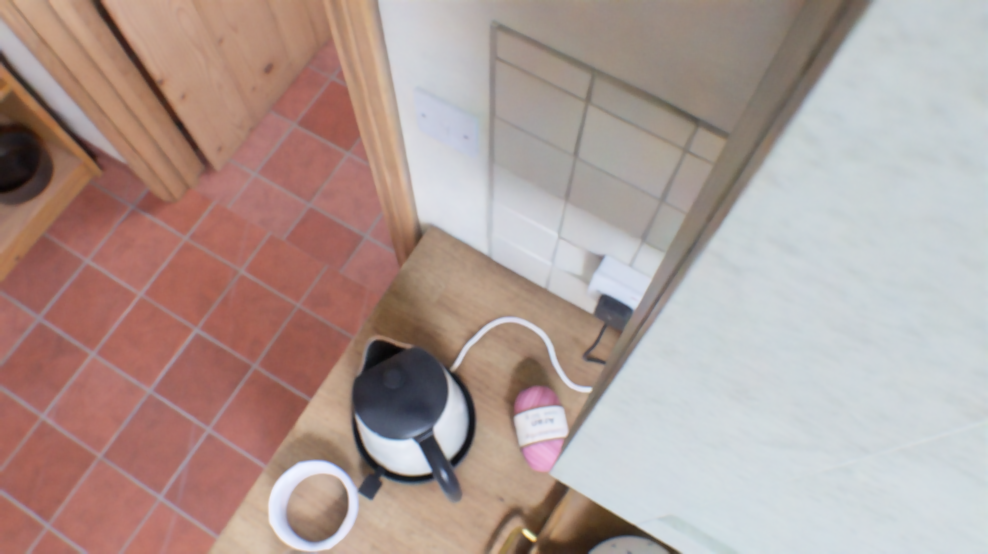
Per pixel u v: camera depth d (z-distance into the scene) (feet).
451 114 2.854
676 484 1.158
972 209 0.351
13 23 4.941
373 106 3.064
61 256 7.170
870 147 0.353
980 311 0.411
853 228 0.411
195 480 6.407
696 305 0.596
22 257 7.164
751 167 0.446
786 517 1.084
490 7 2.233
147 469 6.438
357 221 7.335
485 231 3.749
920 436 0.578
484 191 3.356
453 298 3.880
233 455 6.488
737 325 0.587
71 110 6.521
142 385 6.716
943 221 0.368
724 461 0.917
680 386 0.774
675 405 0.835
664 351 0.716
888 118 0.333
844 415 0.620
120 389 6.693
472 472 3.556
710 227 0.540
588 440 1.228
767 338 0.578
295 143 7.656
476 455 3.585
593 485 1.572
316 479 3.537
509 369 3.743
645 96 2.177
